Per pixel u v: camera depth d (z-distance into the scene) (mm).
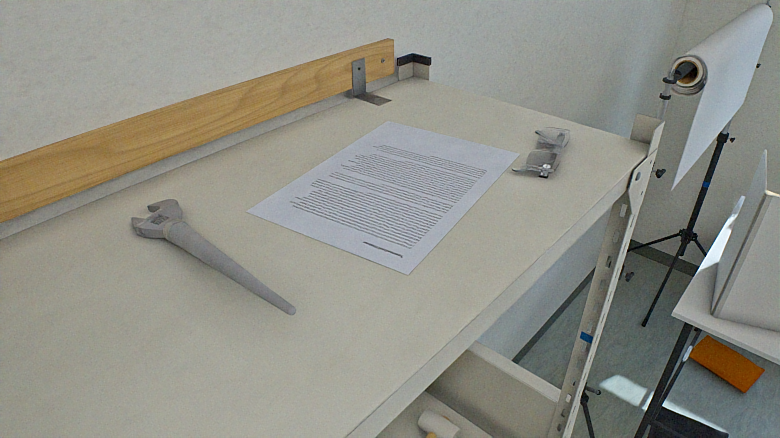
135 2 581
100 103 594
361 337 431
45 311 454
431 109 837
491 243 538
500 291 477
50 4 517
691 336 2395
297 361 410
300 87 790
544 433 1180
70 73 557
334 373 400
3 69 507
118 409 370
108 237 548
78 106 576
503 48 1219
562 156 701
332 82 835
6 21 493
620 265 836
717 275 1651
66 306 460
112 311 455
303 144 732
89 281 488
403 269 503
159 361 408
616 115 2051
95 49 567
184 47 645
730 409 2056
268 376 397
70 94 565
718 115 1574
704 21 2226
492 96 1262
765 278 1395
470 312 455
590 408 2078
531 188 630
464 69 1130
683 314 1527
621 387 2161
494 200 608
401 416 1335
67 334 431
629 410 2066
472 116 813
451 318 449
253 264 510
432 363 420
